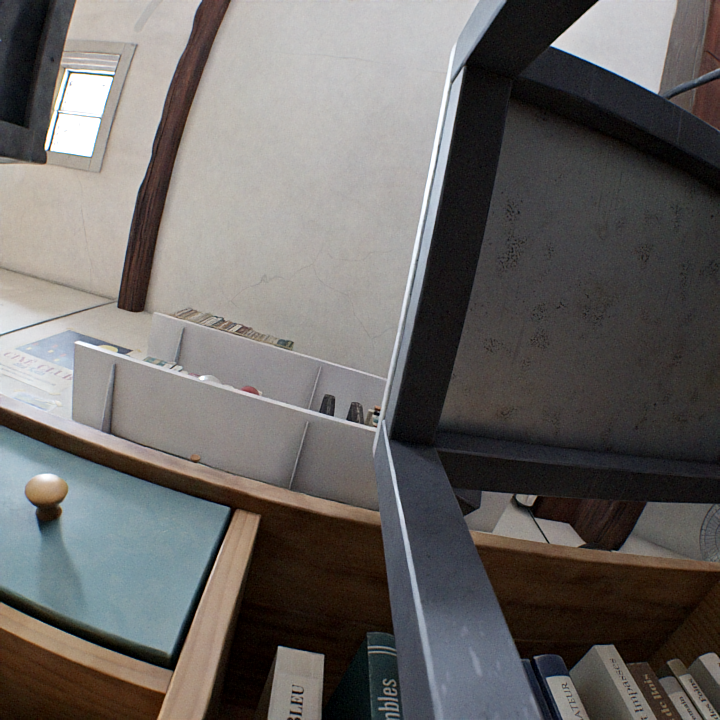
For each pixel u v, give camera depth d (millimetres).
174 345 1253
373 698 218
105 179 1766
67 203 1788
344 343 1544
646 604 381
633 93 202
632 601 375
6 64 383
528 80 203
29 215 1787
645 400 314
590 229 267
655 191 256
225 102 1559
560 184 256
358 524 315
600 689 266
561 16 129
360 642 368
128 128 1687
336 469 928
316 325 1576
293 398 1325
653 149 234
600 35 972
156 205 1715
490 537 344
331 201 1460
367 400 1336
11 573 166
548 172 253
